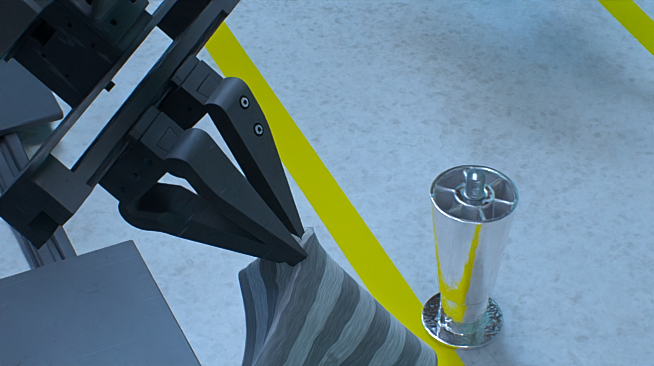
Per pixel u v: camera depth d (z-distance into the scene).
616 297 0.880
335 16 1.078
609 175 0.958
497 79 1.027
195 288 0.882
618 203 0.939
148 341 0.816
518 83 1.024
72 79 0.640
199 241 0.665
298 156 0.967
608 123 0.995
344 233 0.917
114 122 0.625
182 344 0.814
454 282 0.825
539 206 0.936
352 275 0.891
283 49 1.049
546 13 1.083
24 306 0.833
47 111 0.956
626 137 0.985
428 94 1.015
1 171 0.923
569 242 0.913
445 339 0.850
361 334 0.703
